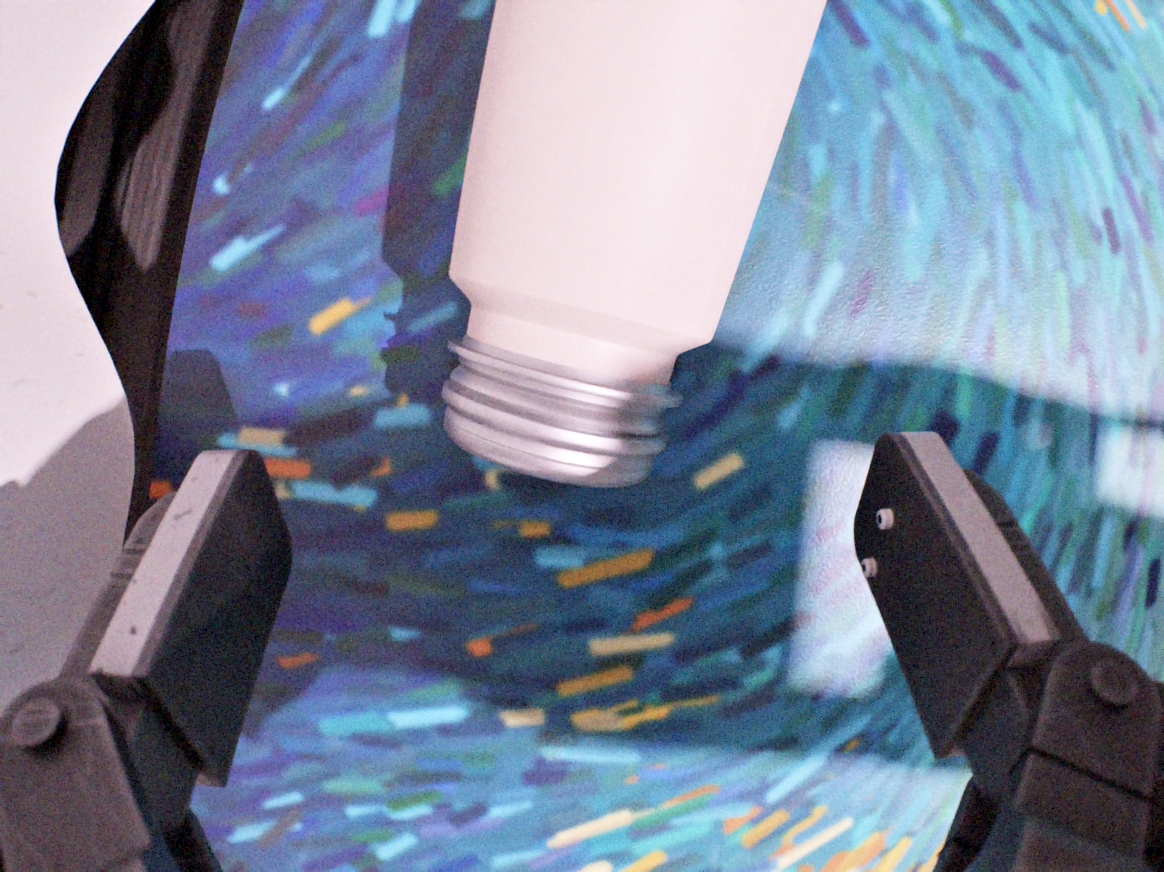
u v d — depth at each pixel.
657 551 0.152
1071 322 0.149
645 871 0.160
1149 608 0.157
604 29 0.093
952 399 0.150
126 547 0.079
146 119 0.395
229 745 0.076
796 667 0.156
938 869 0.065
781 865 0.161
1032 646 0.065
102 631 0.069
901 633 0.088
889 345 0.149
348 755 0.155
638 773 0.157
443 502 0.150
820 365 0.149
